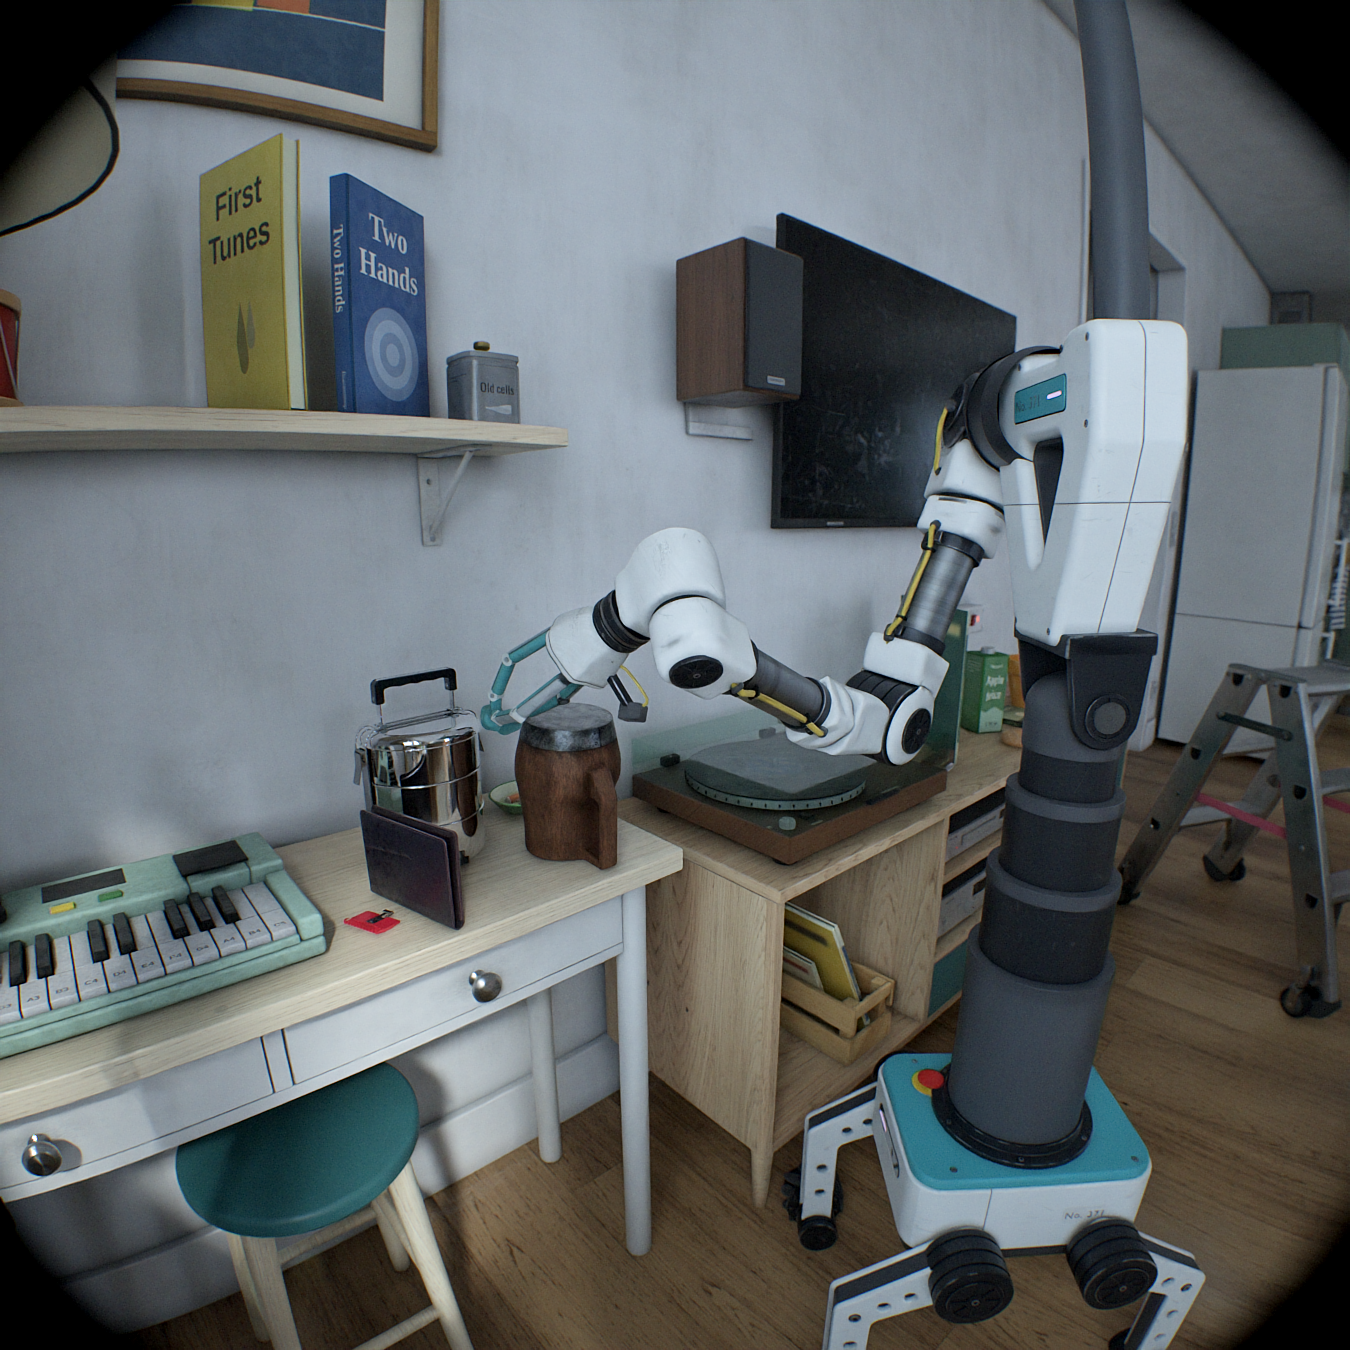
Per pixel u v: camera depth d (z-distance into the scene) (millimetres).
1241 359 3576
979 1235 763
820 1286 1037
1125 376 576
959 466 843
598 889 855
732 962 1092
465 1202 1183
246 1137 777
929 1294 762
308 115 792
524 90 982
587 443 1169
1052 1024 759
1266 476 3132
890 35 1479
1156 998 1690
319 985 654
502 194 997
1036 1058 772
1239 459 3204
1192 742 1902
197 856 768
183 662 845
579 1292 1029
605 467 1200
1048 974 759
